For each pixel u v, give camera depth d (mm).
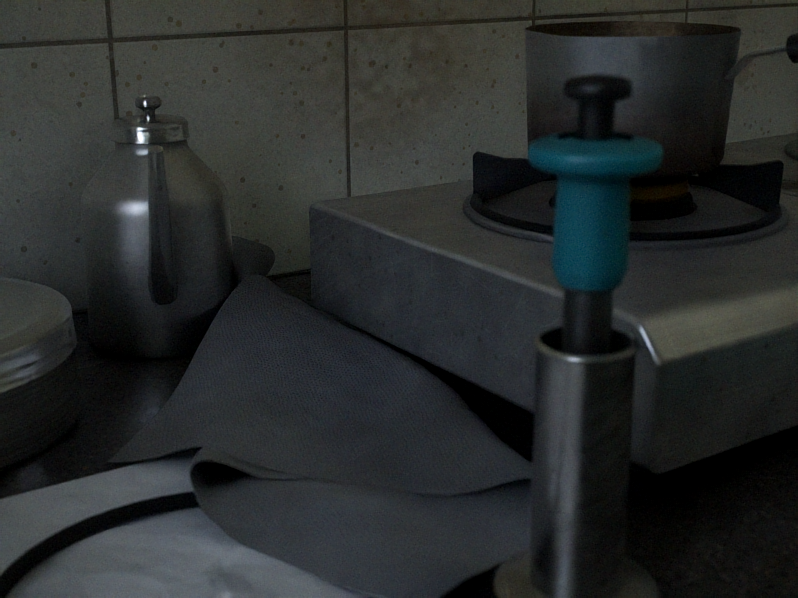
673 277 592
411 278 683
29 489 581
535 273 601
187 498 554
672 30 760
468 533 531
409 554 497
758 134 1249
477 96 1023
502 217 692
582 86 407
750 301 565
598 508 447
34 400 610
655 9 1118
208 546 523
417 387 675
